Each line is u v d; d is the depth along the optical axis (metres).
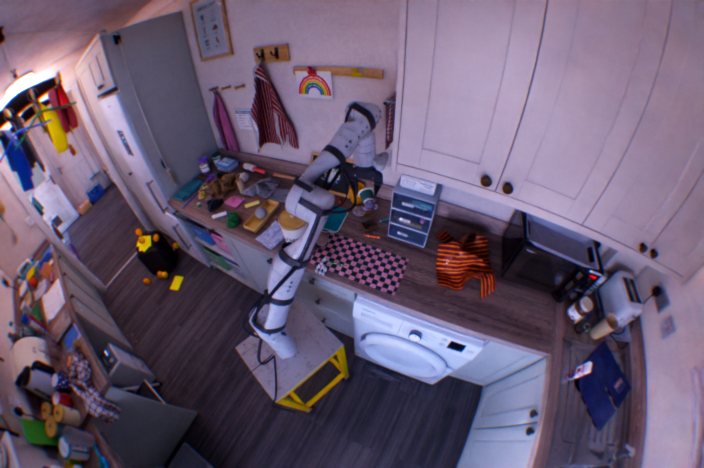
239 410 1.373
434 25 0.486
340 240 1.220
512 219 1.078
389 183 1.362
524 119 0.547
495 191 0.754
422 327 0.974
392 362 1.375
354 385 1.529
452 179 0.801
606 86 0.347
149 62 0.991
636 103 0.310
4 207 0.706
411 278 1.061
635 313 0.627
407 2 0.469
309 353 0.946
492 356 1.010
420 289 1.022
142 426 0.842
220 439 1.207
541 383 0.747
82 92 1.161
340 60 0.973
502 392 1.056
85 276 1.692
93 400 0.565
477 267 1.004
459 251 1.011
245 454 1.157
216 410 1.352
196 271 2.195
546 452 0.492
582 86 0.392
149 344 1.639
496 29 0.422
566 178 0.582
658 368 0.422
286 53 1.019
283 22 0.911
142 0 0.768
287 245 0.687
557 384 0.663
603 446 0.415
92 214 2.987
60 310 0.853
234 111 1.468
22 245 0.940
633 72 0.267
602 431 0.460
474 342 0.906
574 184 0.577
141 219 2.287
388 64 0.904
